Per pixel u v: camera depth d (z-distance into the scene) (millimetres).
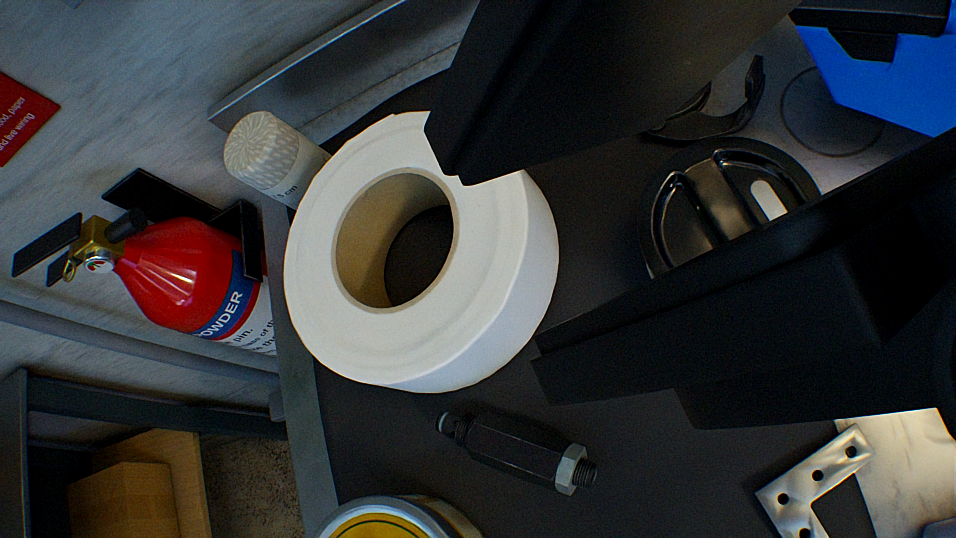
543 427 310
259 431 1189
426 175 314
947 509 224
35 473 1086
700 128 315
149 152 453
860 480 245
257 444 1427
